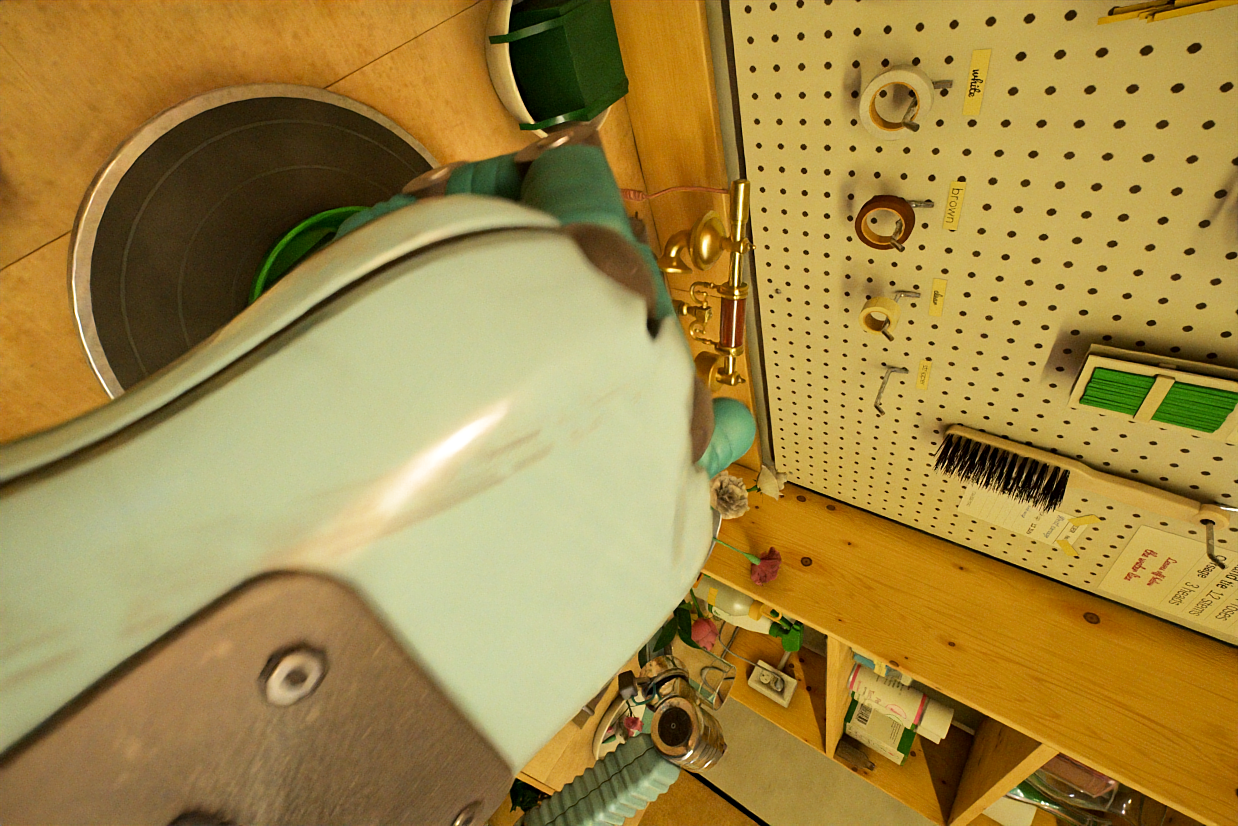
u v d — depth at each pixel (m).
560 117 0.529
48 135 0.324
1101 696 0.755
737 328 0.625
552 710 0.052
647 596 0.058
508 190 0.082
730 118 0.654
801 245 0.679
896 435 0.818
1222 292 0.476
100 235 0.323
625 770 0.642
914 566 0.928
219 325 0.383
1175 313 0.507
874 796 1.672
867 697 1.181
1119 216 0.479
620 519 0.050
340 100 0.403
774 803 1.722
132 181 0.327
